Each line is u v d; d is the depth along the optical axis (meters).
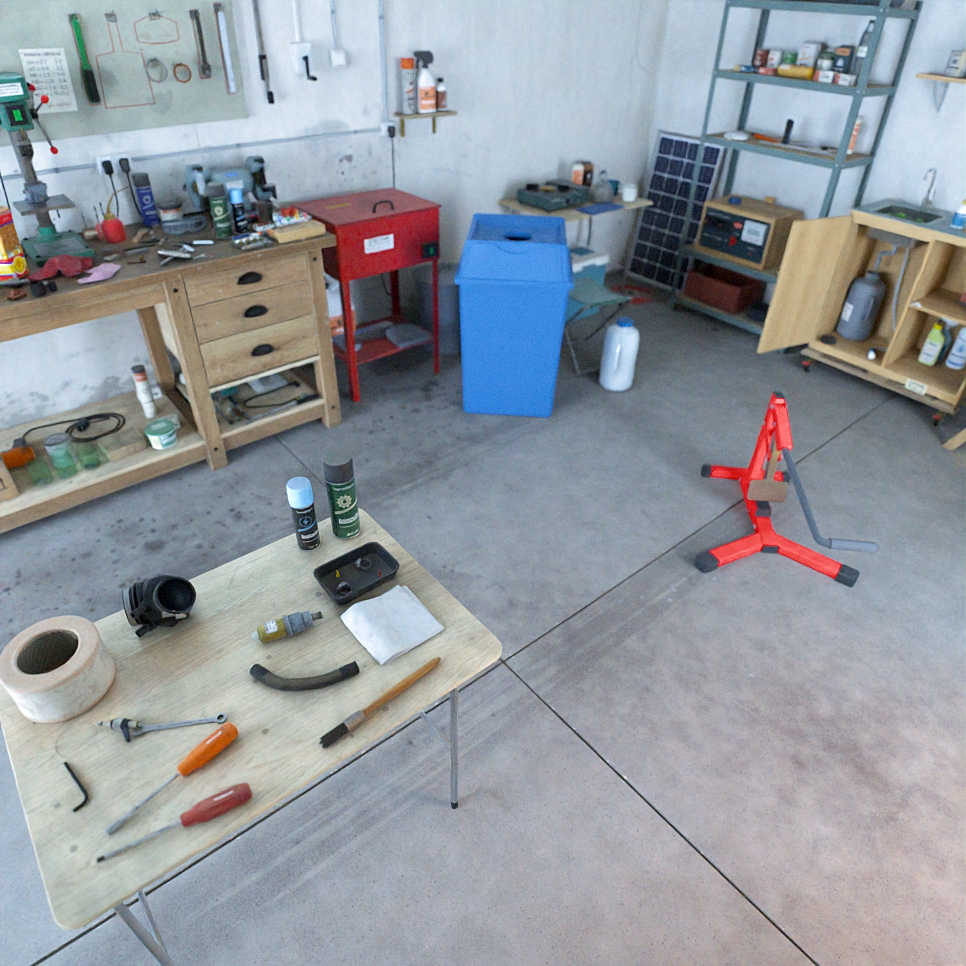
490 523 2.611
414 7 3.064
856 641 2.159
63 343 2.811
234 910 1.485
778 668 2.069
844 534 2.595
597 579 2.374
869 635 2.180
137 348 3.026
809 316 3.489
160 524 2.565
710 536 2.572
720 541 2.550
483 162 3.748
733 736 1.874
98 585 2.296
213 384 2.656
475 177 3.764
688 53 4.064
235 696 1.149
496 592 2.314
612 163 4.405
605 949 1.438
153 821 0.968
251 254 2.457
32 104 2.222
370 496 2.733
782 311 3.374
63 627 1.142
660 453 3.029
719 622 2.220
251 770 1.040
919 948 1.432
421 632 1.265
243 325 2.617
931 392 3.250
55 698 1.064
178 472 2.840
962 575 2.416
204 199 2.701
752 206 3.889
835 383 3.623
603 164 4.357
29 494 2.444
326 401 3.054
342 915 1.485
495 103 3.607
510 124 3.737
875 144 3.440
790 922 1.482
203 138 2.774
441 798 1.716
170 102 2.603
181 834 0.955
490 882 1.551
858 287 3.509
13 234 2.162
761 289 4.291
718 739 1.866
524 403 3.203
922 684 2.021
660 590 2.335
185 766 1.018
